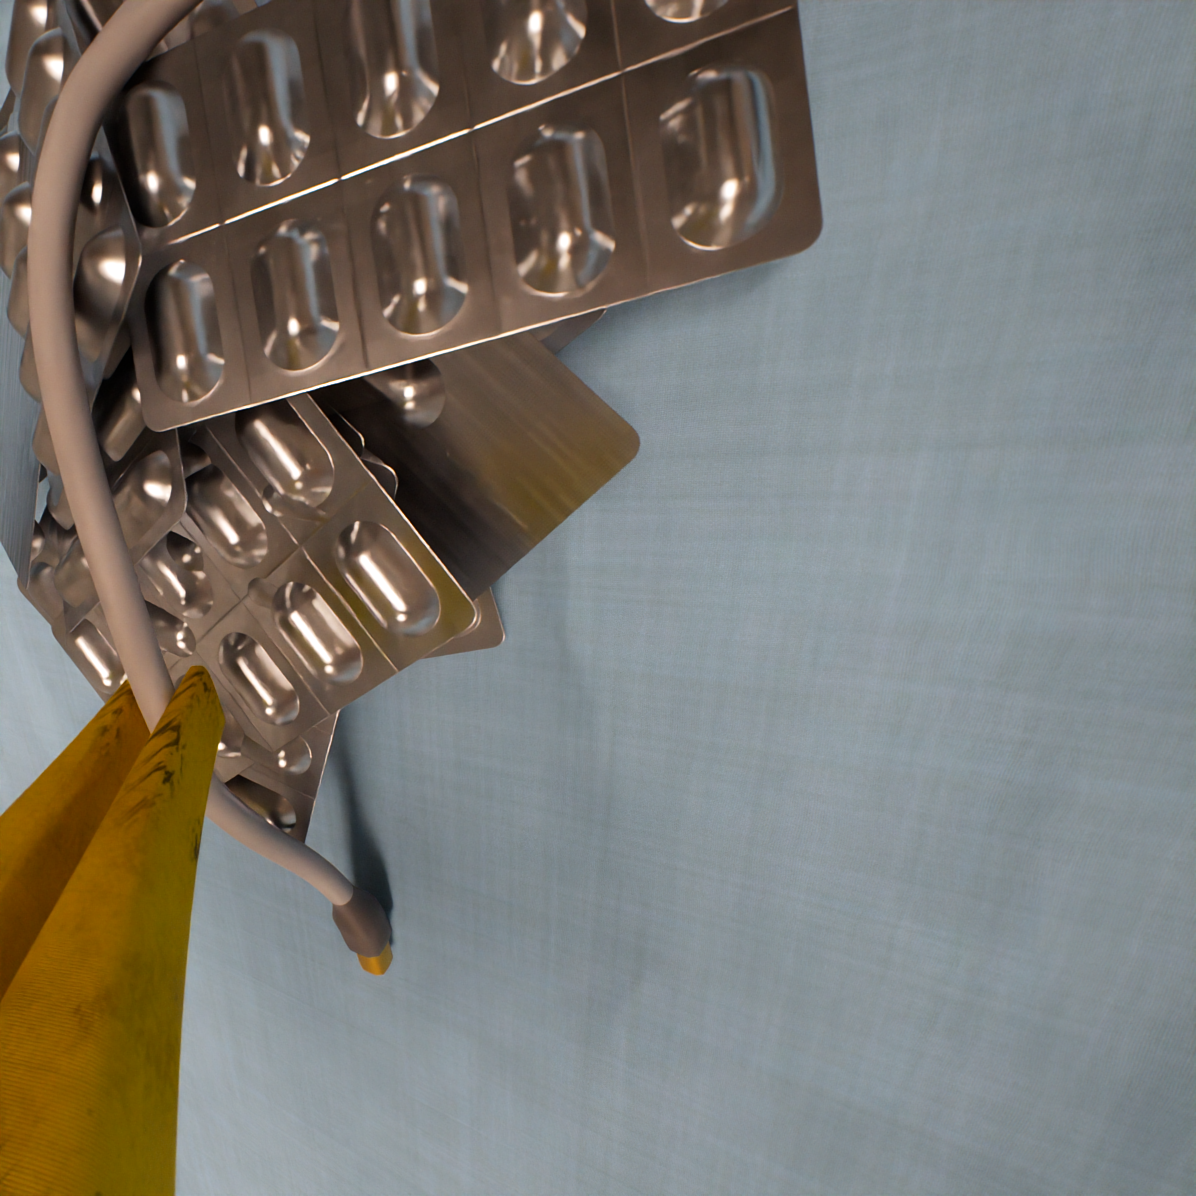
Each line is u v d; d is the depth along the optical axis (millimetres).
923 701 112
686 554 124
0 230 159
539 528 116
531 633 146
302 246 107
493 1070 204
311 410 117
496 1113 210
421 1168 244
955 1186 139
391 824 190
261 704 144
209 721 124
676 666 132
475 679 158
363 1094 247
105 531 112
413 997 212
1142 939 108
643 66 93
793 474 111
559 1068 188
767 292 105
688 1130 171
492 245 102
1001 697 107
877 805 122
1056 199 86
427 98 101
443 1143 231
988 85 86
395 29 98
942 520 103
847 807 124
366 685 134
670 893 150
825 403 106
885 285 97
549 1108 196
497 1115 210
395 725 177
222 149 113
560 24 93
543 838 164
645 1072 172
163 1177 74
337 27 105
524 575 143
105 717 119
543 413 107
